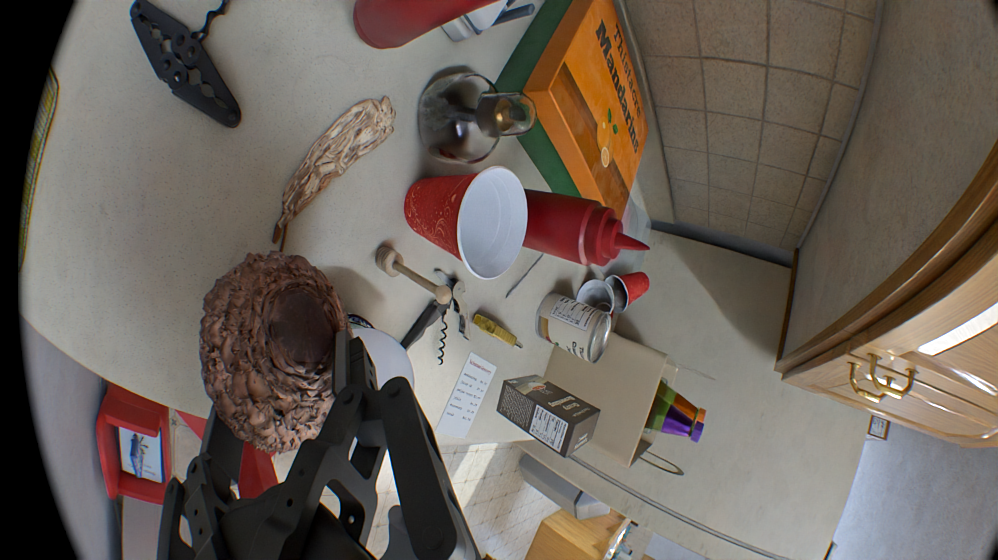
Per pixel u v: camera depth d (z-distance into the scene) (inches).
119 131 2.34
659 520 27.26
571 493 87.91
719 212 28.87
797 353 18.15
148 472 13.57
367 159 9.68
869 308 8.16
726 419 27.32
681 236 38.57
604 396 20.71
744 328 29.03
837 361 12.19
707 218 31.05
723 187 25.24
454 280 14.18
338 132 8.42
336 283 9.70
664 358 19.31
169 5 2.46
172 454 19.45
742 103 16.62
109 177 2.34
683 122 21.34
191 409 5.44
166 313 4.68
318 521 2.39
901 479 22.17
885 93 6.99
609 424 19.97
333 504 44.65
